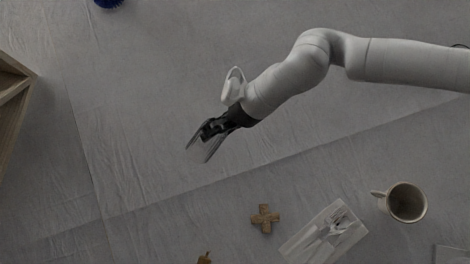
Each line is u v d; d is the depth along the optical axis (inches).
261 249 40.05
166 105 43.01
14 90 40.30
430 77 23.11
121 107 43.01
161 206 40.92
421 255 39.82
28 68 43.95
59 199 41.19
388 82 24.71
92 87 43.47
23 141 42.39
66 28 44.81
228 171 41.53
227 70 43.71
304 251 39.65
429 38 44.18
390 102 42.84
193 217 40.71
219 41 44.37
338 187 41.16
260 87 29.16
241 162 41.72
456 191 40.99
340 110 42.72
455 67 22.23
